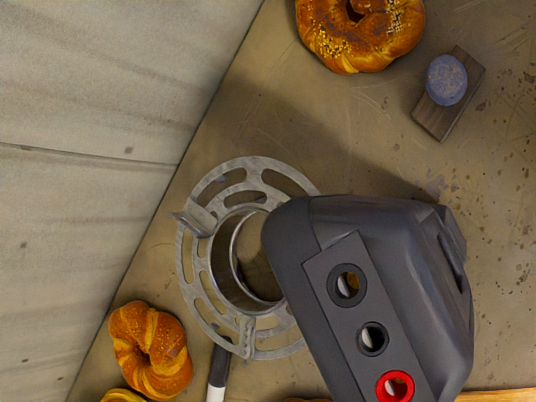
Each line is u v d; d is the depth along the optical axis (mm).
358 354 119
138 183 412
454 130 320
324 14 356
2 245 304
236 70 428
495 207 293
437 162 324
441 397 104
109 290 457
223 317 329
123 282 461
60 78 288
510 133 296
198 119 440
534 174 281
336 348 122
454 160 317
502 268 281
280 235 139
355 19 376
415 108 321
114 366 453
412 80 344
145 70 351
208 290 406
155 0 324
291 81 398
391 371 113
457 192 311
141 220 444
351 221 131
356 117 363
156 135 401
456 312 122
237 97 423
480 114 311
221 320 330
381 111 353
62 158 322
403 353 112
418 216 149
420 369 109
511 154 293
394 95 350
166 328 393
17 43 247
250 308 327
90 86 313
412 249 118
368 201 154
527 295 265
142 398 417
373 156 351
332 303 127
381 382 113
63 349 438
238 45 433
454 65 258
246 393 368
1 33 234
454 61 260
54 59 276
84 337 462
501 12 311
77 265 393
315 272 131
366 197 178
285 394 350
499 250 285
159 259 440
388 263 120
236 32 421
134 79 346
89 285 423
